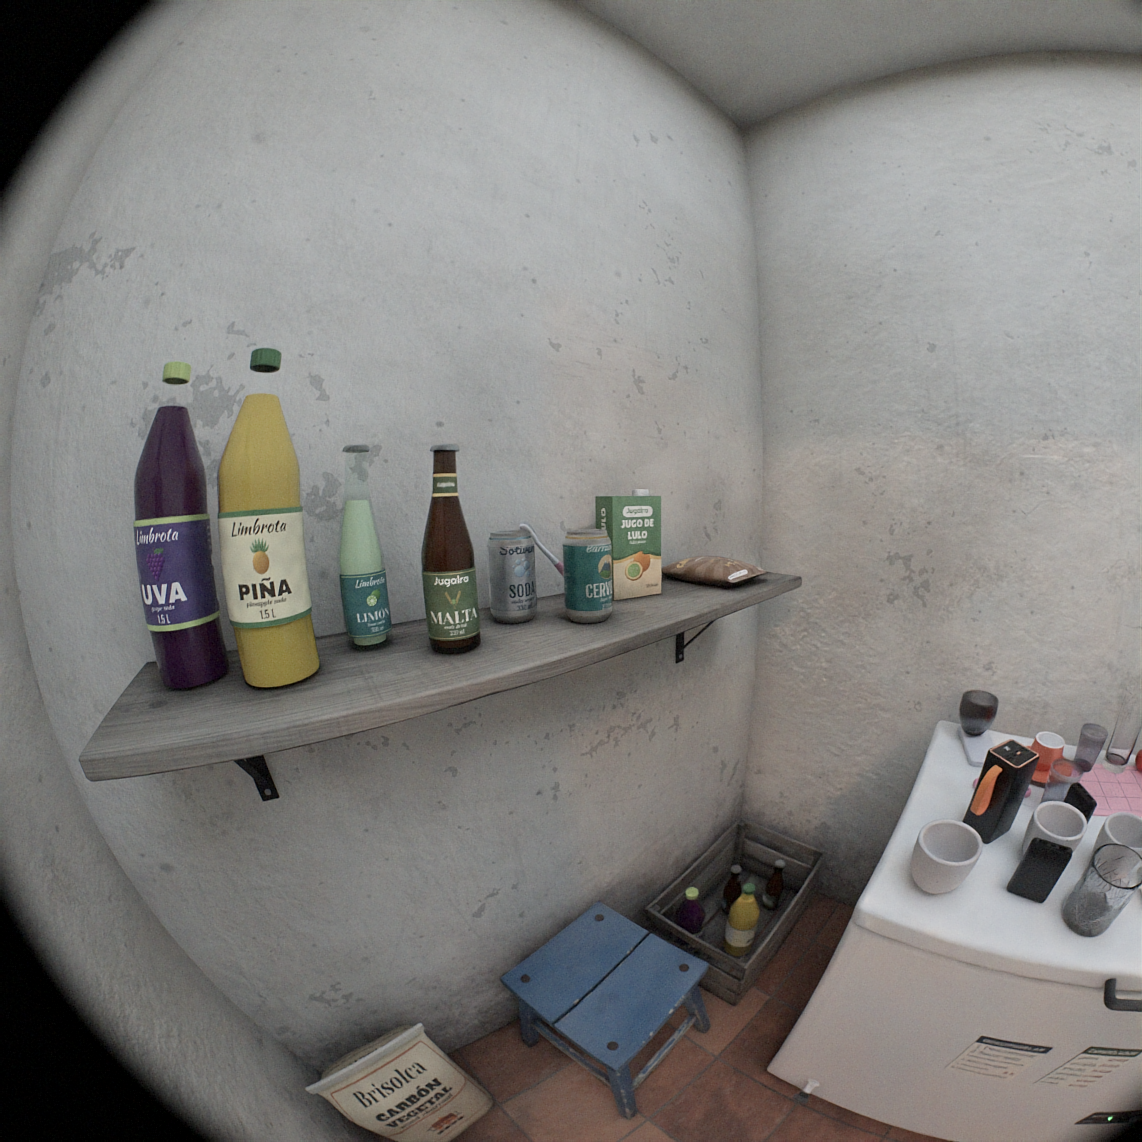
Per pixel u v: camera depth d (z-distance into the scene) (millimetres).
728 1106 405
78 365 145
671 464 908
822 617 1102
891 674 970
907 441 899
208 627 264
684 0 501
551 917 739
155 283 205
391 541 509
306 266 359
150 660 259
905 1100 244
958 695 845
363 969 410
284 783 385
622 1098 382
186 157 160
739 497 1116
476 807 615
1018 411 702
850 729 1054
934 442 853
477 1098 337
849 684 1054
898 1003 316
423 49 337
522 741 684
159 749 150
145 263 183
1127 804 349
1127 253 413
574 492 730
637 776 914
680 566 824
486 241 541
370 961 424
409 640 454
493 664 402
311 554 428
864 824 1017
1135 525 532
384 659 390
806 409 1076
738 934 872
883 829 974
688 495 959
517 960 665
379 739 498
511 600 530
